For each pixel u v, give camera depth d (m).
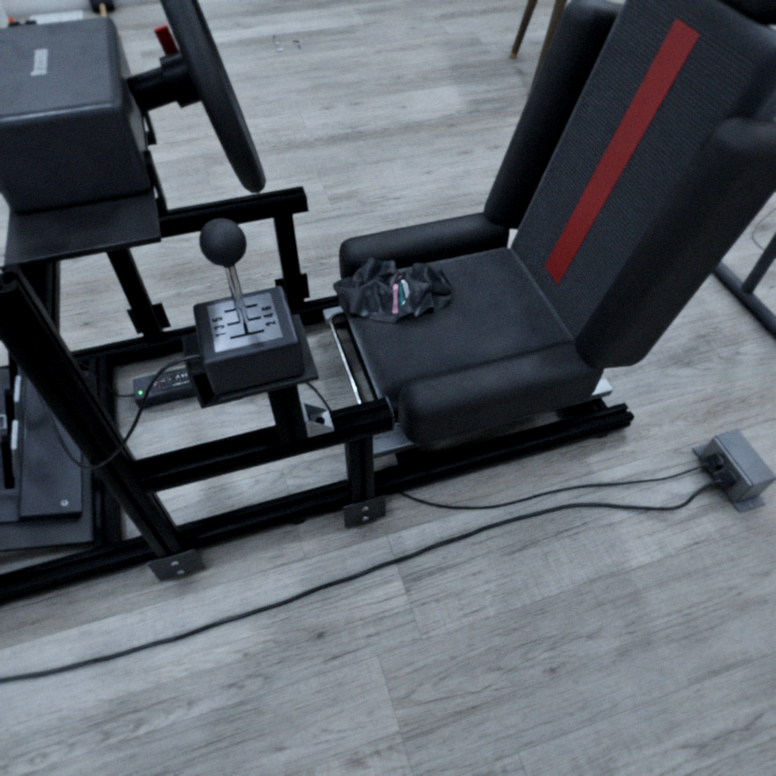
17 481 1.123
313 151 1.974
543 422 1.329
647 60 0.999
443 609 1.080
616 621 1.070
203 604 1.081
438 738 0.957
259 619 1.066
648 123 1.006
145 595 1.090
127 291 1.300
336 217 1.764
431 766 0.934
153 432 1.303
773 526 1.183
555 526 1.179
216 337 0.691
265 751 0.944
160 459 0.869
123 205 0.725
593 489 1.229
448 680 1.009
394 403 1.148
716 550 1.152
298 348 0.697
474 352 1.185
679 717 0.978
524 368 1.103
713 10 0.892
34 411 1.214
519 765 0.936
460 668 1.020
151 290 1.570
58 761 0.933
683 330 1.502
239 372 0.696
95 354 1.367
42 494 1.109
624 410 1.300
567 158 1.195
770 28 0.856
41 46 0.725
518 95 2.212
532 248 1.320
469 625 1.063
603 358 1.095
